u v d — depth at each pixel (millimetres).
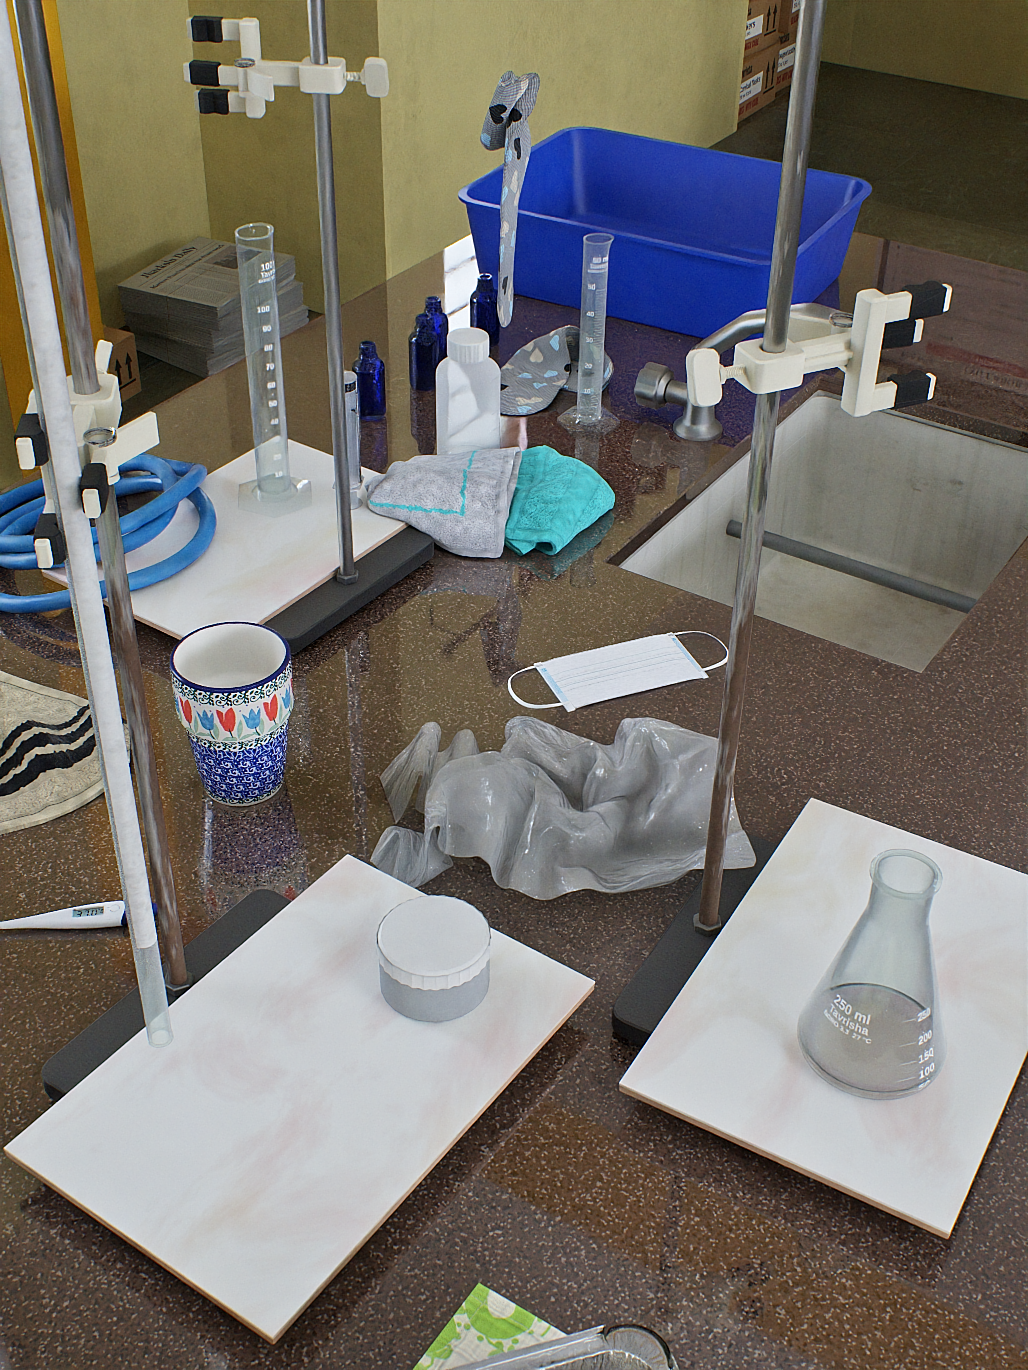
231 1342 859
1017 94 5550
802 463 1845
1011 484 1734
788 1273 897
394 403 1719
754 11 5168
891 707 1309
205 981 1024
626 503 1560
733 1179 946
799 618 1797
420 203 3908
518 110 1506
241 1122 937
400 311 1905
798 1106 952
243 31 1145
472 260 2030
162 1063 971
